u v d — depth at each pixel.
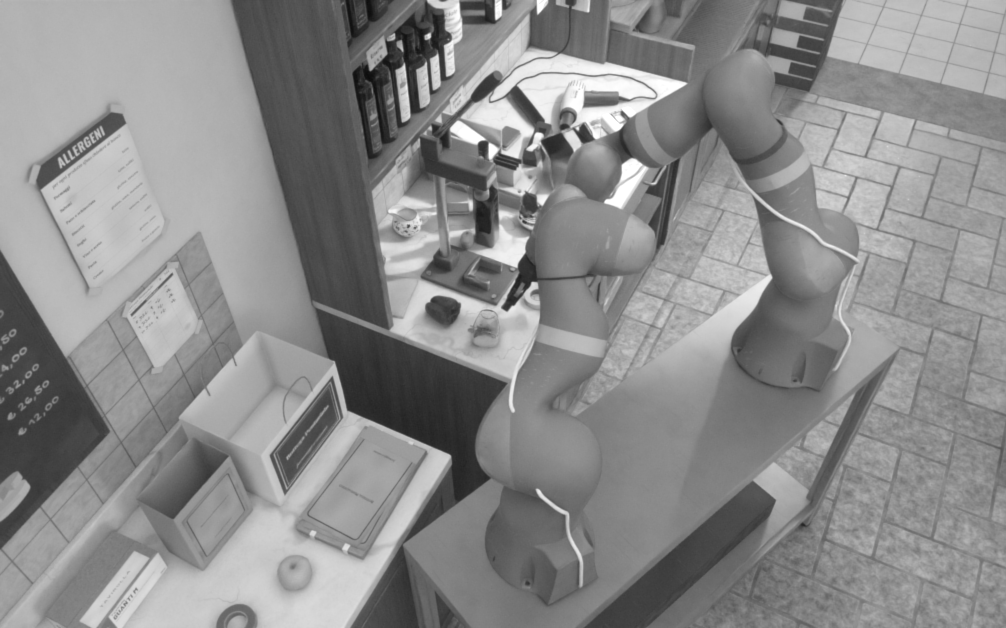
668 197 3.541
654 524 2.022
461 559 1.975
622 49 3.173
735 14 3.742
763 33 4.182
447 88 2.334
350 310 2.449
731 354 2.332
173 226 1.910
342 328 2.561
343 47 1.786
